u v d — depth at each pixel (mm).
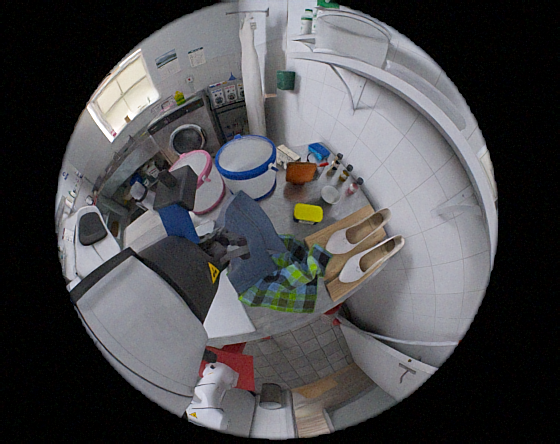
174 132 865
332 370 650
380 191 398
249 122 1079
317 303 334
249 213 363
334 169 513
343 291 326
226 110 1392
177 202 83
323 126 536
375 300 558
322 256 361
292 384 581
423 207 220
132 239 386
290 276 314
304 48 220
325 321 861
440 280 136
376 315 543
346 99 312
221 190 452
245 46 288
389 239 297
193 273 66
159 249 58
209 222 424
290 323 310
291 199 464
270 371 700
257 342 881
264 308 330
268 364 751
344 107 349
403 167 255
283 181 493
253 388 214
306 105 546
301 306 329
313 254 349
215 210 448
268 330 300
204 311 60
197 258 79
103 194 654
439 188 142
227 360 299
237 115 1652
